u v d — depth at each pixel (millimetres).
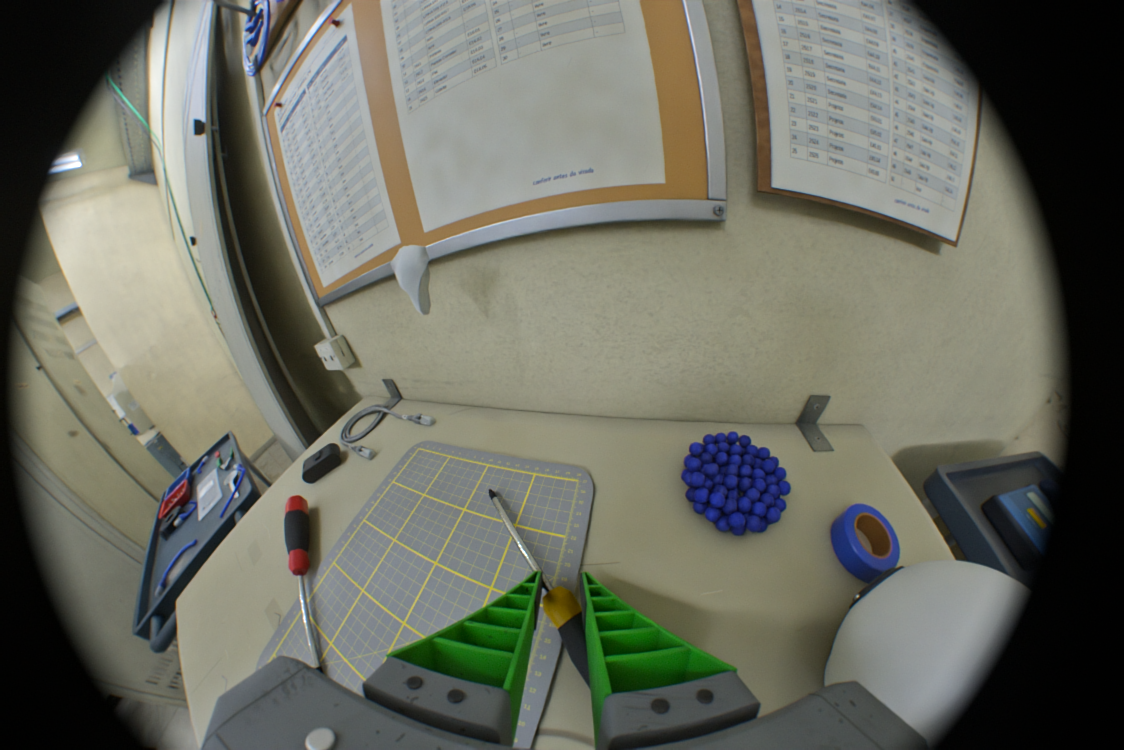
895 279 67
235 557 120
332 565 135
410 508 185
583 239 162
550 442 236
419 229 180
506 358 253
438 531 165
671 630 87
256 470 500
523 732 53
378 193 165
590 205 136
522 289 202
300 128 120
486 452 234
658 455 197
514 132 117
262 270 311
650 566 123
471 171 141
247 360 293
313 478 221
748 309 147
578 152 117
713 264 140
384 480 216
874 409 125
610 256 164
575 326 208
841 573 64
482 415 293
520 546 140
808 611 60
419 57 81
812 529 97
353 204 176
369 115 116
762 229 111
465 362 275
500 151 128
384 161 144
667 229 139
